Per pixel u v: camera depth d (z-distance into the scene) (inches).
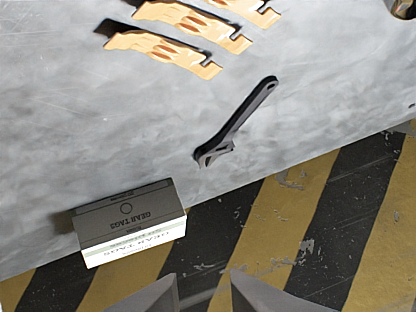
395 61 26.69
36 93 19.17
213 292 35.52
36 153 22.38
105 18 17.26
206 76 20.87
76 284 36.39
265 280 35.51
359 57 25.10
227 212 37.14
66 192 26.15
